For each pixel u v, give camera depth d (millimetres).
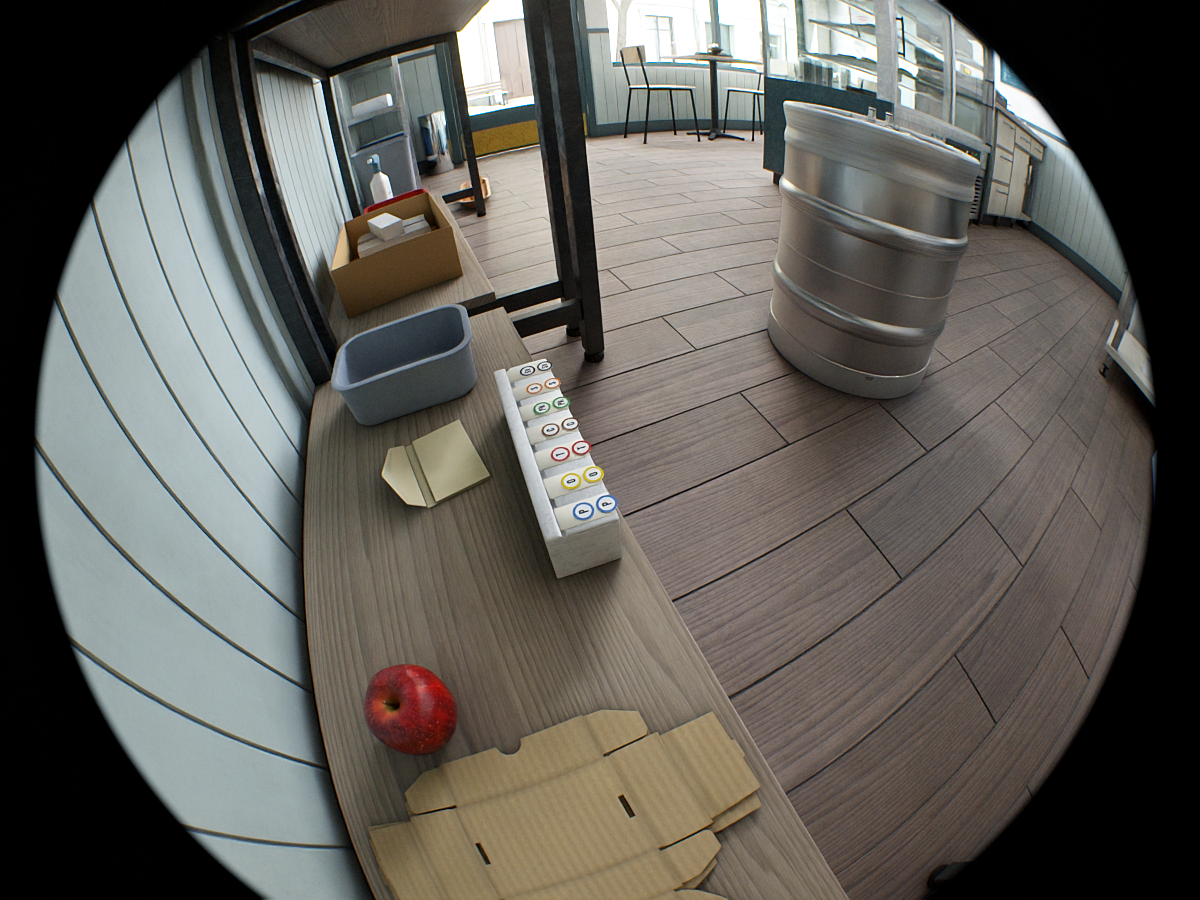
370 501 511
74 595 107
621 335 984
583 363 924
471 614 407
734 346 930
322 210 1105
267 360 568
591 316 847
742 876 215
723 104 3200
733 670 493
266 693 297
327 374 695
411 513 495
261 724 262
